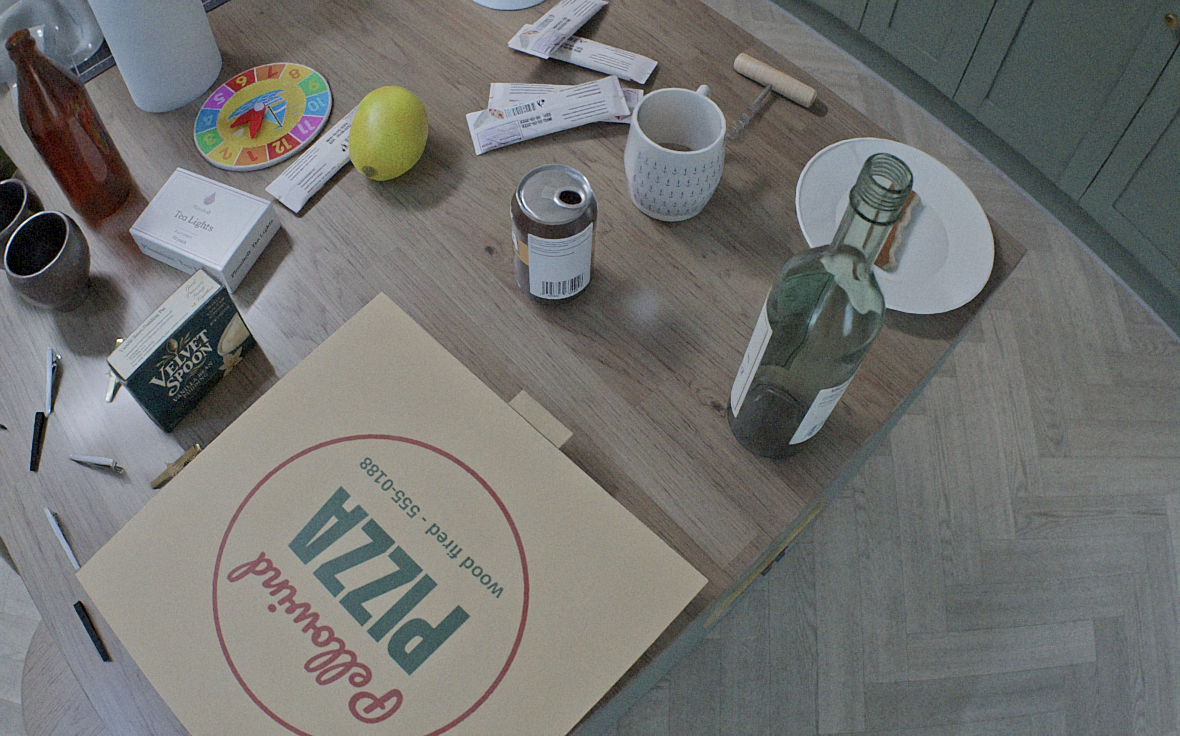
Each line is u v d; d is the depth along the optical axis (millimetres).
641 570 579
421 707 536
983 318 1794
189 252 705
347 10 899
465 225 761
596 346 708
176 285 733
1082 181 1714
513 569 579
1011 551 1553
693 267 743
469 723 532
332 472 608
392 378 642
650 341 710
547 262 658
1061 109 1650
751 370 590
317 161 776
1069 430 1672
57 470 651
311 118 814
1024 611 1497
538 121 793
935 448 1654
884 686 1443
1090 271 1865
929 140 2031
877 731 1406
